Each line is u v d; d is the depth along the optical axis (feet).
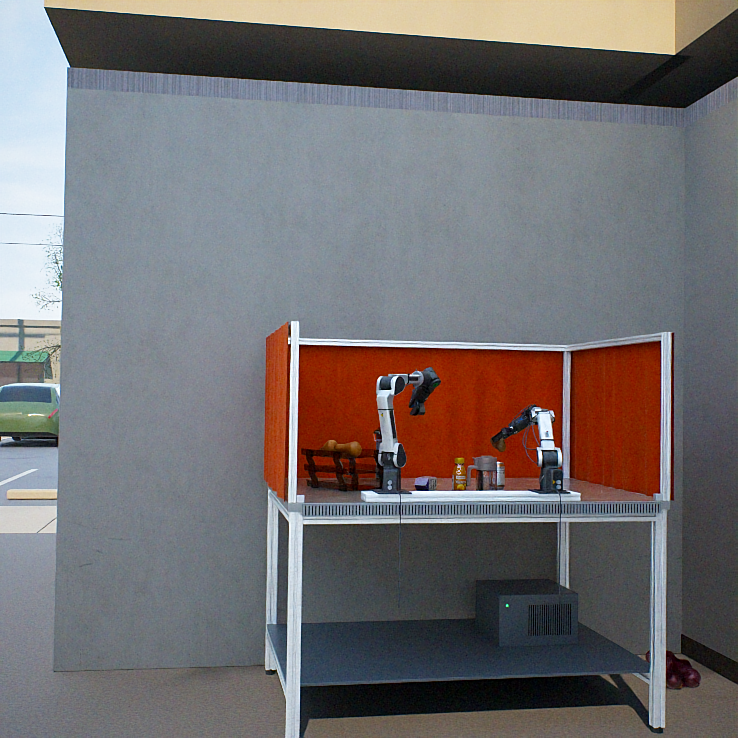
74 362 14.976
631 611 16.334
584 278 16.337
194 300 15.291
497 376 15.820
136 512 15.073
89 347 15.017
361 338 15.704
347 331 15.670
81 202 15.048
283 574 15.415
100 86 15.135
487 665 12.717
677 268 16.609
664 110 16.638
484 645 13.745
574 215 16.334
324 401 15.298
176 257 15.261
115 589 14.996
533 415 13.112
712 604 15.474
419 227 15.900
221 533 15.274
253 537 15.353
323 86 15.699
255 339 15.430
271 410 13.751
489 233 16.089
